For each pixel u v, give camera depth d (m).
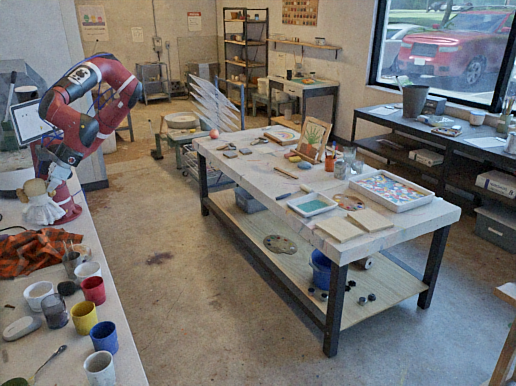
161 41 7.820
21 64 3.030
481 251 3.163
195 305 2.587
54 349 1.140
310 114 6.097
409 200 2.249
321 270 2.350
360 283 2.489
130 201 3.960
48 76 3.575
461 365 2.157
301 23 5.776
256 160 2.921
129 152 5.282
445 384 2.048
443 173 3.399
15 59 3.307
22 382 0.904
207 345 2.282
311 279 2.524
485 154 3.031
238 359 2.192
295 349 2.256
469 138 3.276
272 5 6.362
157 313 2.519
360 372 2.115
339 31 5.137
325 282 2.384
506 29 9.730
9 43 3.338
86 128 1.326
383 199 2.237
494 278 2.849
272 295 2.678
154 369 2.130
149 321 2.455
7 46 3.340
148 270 2.928
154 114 7.130
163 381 2.062
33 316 1.224
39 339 1.174
